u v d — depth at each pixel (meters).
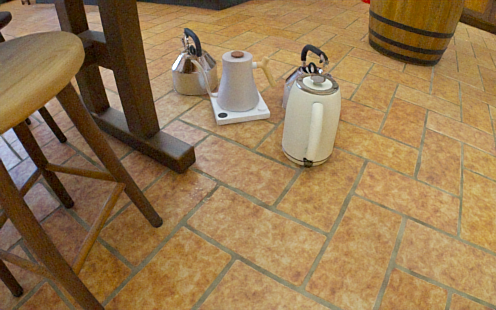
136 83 0.687
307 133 0.741
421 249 0.612
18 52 0.322
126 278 0.555
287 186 0.765
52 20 2.218
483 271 0.552
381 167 0.822
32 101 0.243
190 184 0.761
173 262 0.590
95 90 0.855
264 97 1.098
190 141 0.894
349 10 2.262
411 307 0.508
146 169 0.798
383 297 0.531
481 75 1.430
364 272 0.576
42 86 0.252
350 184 0.770
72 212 0.673
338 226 0.668
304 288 0.554
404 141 0.918
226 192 0.744
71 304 0.495
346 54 1.472
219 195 0.736
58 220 0.649
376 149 0.883
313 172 0.803
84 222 0.653
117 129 0.850
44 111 0.788
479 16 2.302
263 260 0.601
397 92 1.176
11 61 0.300
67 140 0.890
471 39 2.026
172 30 1.723
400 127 0.978
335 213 0.697
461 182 0.778
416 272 0.570
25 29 2.105
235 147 0.877
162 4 2.314
